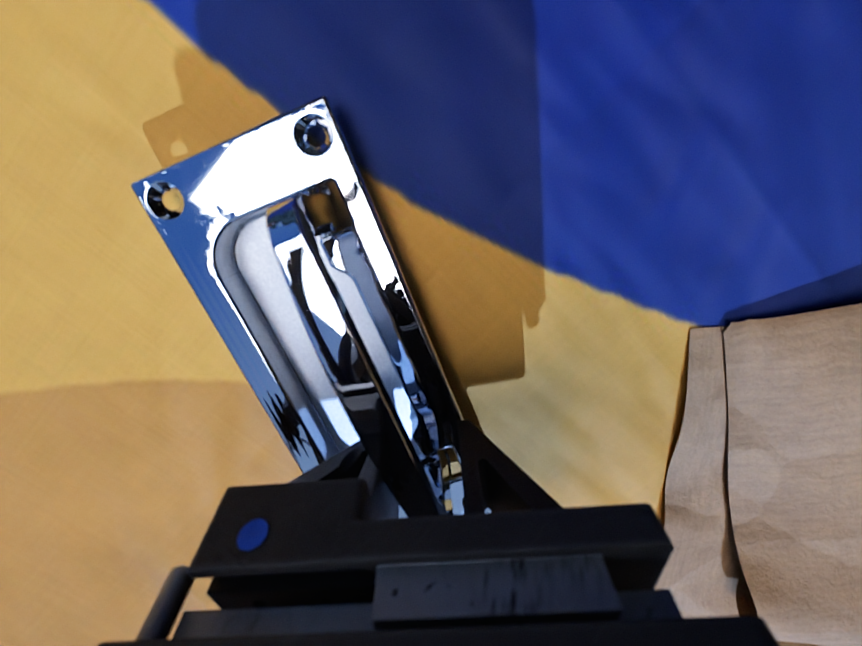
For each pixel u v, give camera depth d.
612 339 0.134
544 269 0.126
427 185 0.117
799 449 0.135
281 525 0.072
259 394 0.121
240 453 0.145
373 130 0.112
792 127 0.114
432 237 0.122
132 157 0.114
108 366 0.134
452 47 0.107
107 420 0.140
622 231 0.123
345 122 0.112
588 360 0.136
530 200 0.119
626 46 0.107
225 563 0.067
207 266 0.109
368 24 0.105
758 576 0.146
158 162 0.114
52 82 0.107
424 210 0.120
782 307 0.131
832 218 0.122
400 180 0.117
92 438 0.142
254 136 0.099
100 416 0.139
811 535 0.142
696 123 0.113
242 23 0.104
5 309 0.127
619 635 0.053
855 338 0.123
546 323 0.131
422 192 0.118
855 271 0.128
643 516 0.066
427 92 0.110
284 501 0.076
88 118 0.110
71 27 0.104
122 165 0.114
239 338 0.116
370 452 0.093
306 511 0.074
